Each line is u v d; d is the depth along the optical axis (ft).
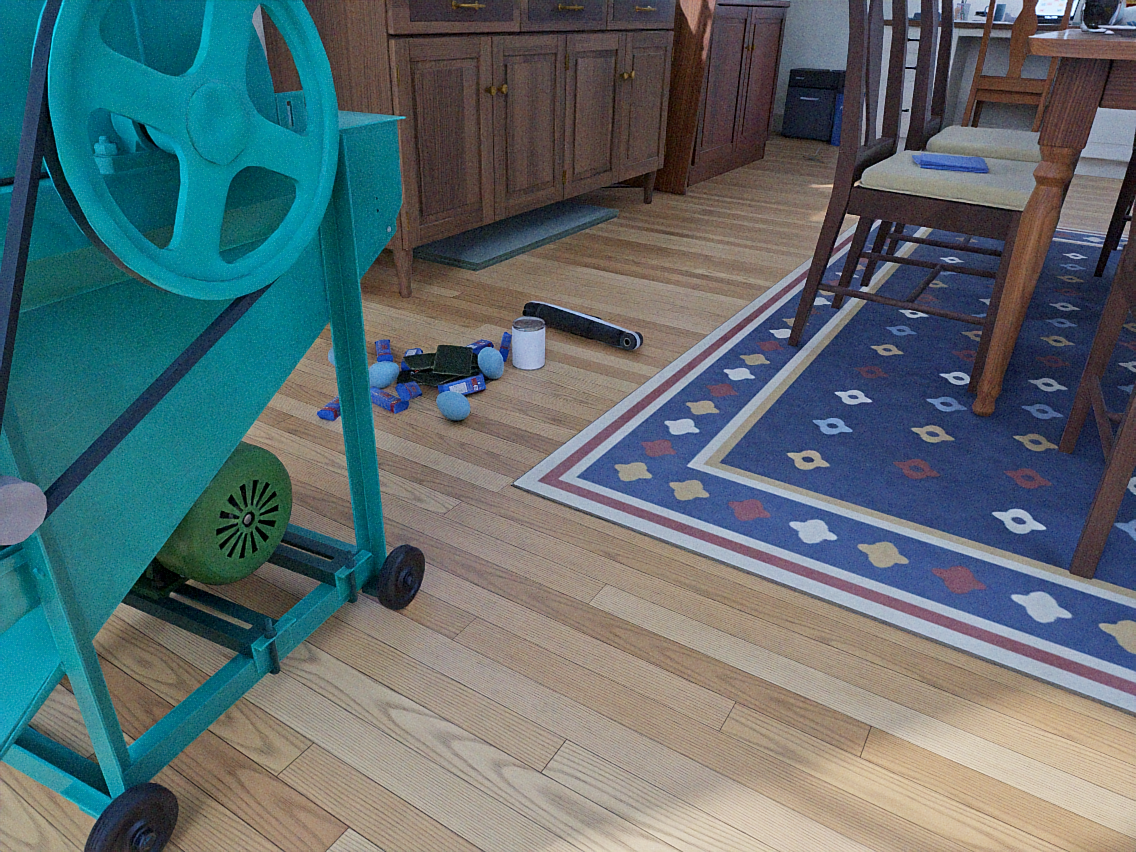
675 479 4.955
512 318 7.452
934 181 5.856
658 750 3.170
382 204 3.318
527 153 8.756
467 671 3.518
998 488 4.957
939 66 8.439
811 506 4.724
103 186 1.914
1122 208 8.680
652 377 6.303
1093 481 5.061
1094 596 4.055
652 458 5.178
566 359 6.626
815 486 4.924
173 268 2.141
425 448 5.254
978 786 3.060
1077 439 5.308
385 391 6.001
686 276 8.749
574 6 8.566
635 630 3.775
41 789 2.946
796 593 4.044
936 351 6.942
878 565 4.237
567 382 6.225
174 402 2.581
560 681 3.480
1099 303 8.224
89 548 2.414
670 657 3.625
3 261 1.775
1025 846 2.844
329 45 7.081
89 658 2.489
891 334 7.281
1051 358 6.866
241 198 2.550
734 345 6.947
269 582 4.017
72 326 2.213
